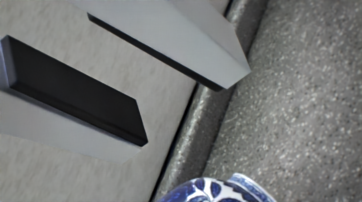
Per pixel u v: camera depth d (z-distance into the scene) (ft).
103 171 1.939
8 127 0.451
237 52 0.461
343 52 1.716
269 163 1.745
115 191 1.942
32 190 1.857
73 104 0.457
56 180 1.886
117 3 0.394
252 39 2.127
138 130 0.497
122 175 1.958
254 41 2.123
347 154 1.521
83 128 0.469
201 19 0.434
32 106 0.441
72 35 1.971
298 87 1.803
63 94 0.455
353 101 1.592
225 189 1.430
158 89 2.042
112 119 0.481
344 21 1.778
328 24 1.831
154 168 1.997
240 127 1.945
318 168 1.579
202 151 2.000
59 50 1.949
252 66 2.057
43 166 1.879
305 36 1.895
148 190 1.979
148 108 2.021
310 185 1.573
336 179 1.512
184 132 2.021
